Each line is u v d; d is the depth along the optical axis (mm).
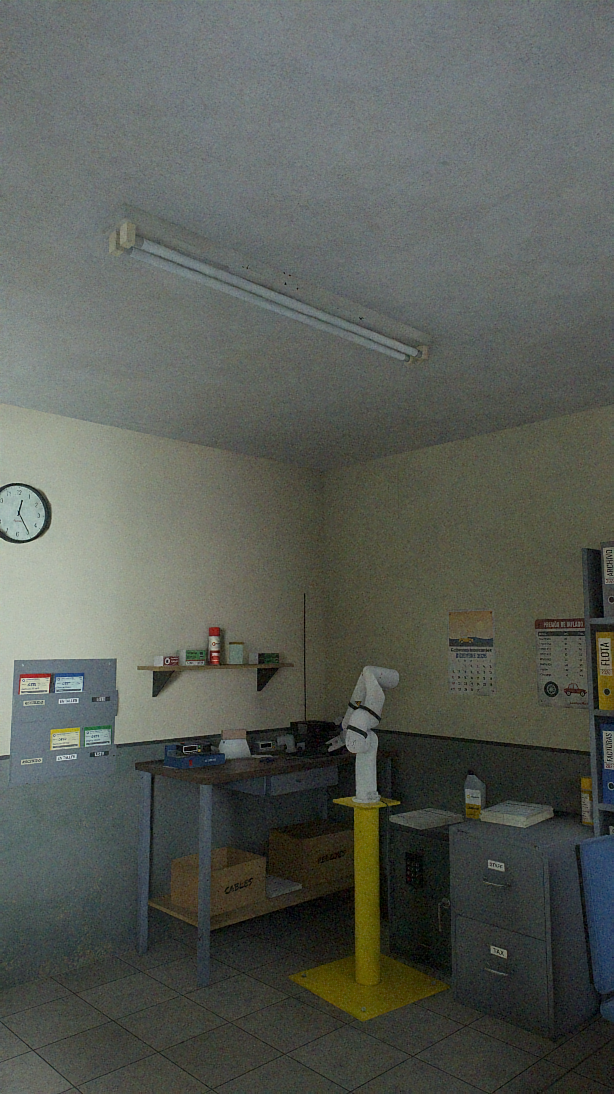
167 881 3962
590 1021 3086
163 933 3920
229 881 3679
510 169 1825
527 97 1584
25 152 1761
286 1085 2640
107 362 3077
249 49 1456
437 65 1497
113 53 1466
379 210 1998
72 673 3680
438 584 4270
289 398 3530
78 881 3639
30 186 1892
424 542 4366
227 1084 2647
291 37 1427
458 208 1989
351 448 4436
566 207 1984
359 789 3502
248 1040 2940
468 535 4153
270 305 2372
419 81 1539
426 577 4335
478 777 3981
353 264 2282
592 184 1885
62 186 1892
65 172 1836
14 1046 2897
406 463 4512
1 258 2245
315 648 4823
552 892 3005
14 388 3389
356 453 4553
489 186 1893
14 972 3402
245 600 4477
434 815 3828
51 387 3376
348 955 3740
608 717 3325
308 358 3035
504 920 3119
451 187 1897
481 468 4128
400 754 4363
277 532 4694
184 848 4049
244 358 3034
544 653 3768
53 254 2223
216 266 2190
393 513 4552
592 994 3139
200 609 4256
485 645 4015
